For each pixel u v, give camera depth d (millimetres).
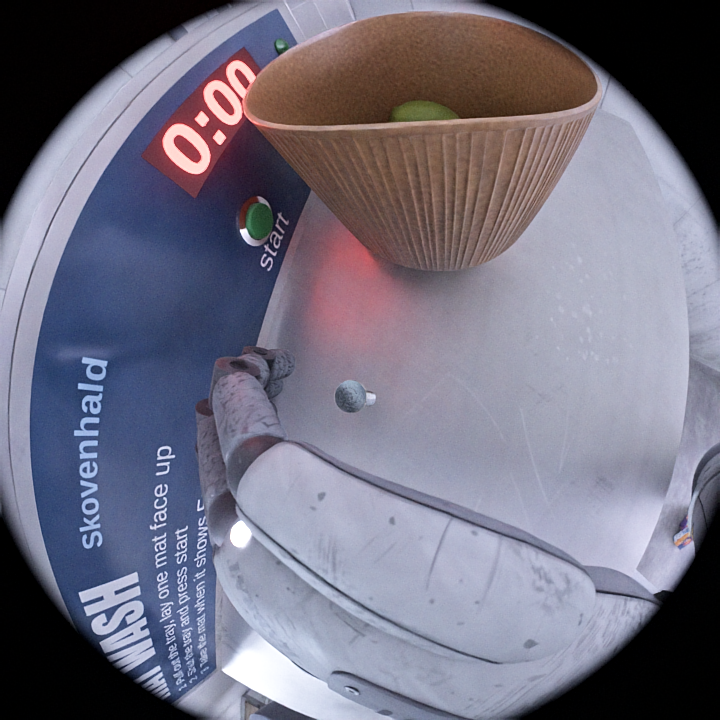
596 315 178
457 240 137
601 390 170
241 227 182
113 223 94
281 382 132
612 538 144
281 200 218
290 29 118
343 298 242
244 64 111
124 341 122
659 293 156
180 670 146
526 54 77
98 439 111
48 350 77
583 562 150
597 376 173
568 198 192
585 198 187
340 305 242
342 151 82
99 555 101
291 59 106
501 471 187
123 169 85
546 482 175
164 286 140
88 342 99
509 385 195
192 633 180
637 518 139
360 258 243
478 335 206
